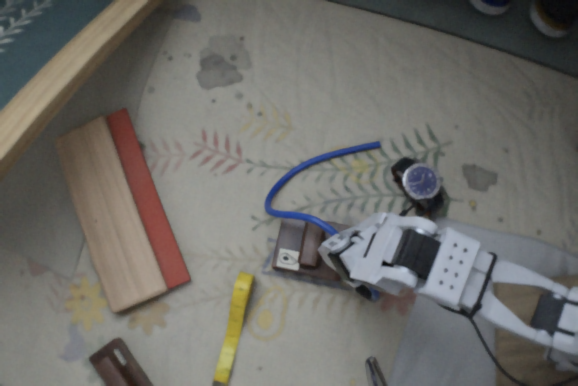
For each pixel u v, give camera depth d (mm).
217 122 668
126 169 643
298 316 617
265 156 657
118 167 637
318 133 660
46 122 442
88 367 614
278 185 635
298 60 681
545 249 618
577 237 620
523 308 589
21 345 622
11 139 401
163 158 662
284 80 676
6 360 618
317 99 669
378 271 419
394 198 640
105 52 513
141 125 672
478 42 685
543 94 659
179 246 639
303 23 691
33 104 433
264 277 628
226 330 613
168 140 666
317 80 674
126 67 689
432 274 386
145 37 697
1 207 659
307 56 681
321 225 547
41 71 496
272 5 699
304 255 581
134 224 622
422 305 613
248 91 675
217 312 622
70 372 613
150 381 603
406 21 696
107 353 592
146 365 612
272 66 680
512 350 580
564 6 623
